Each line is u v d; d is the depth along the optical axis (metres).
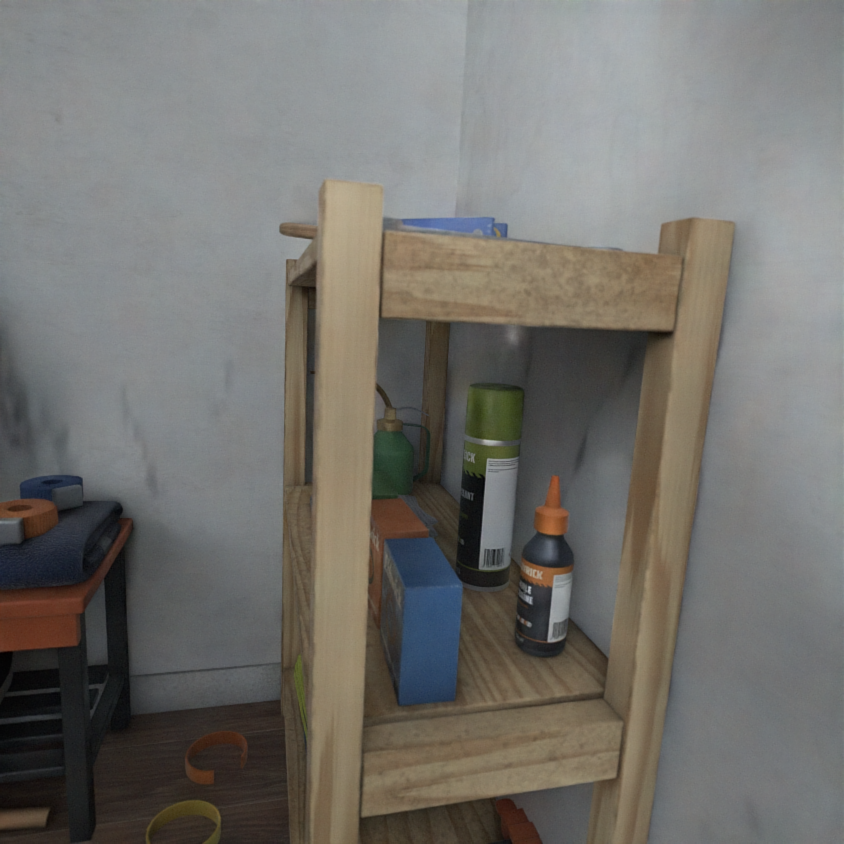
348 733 0.374
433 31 0.907
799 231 0.342
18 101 0.800
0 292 0.837
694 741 0.423
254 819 0.802
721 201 0.401
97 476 0.913
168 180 0.860
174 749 0.919
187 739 0.941
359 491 0.346
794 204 0.345
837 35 0.320
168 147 0.852
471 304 0.343
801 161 0.341
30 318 0.852
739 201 0.385
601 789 0.458
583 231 0.575
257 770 0.886
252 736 0.955
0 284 0.835
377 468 0.886
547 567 0.481
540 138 0.666
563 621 0.494
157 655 0.988
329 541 0.347
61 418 0.886
